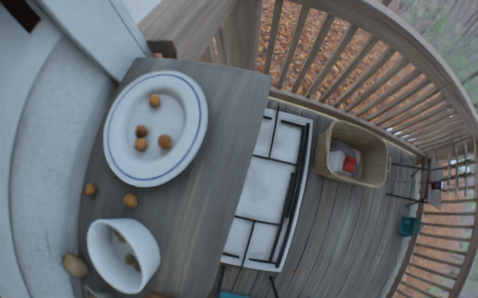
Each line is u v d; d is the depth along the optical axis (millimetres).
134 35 188
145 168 154
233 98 188
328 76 1997
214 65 201
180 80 177
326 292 850
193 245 149
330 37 2228
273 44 719
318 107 1078
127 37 177
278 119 1177
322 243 986
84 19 90
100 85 179
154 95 172
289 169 1088
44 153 102
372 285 798
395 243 896
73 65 119
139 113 182
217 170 168
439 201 550
